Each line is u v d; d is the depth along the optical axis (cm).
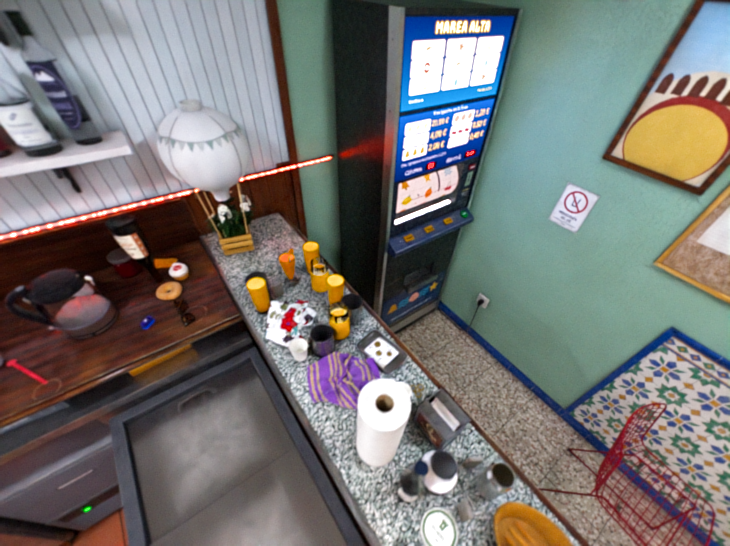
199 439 106.4
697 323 124.4
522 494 79.9
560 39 122.5
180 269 123.8
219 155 101.8
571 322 169.4
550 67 129.0
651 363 144.8
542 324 185.4
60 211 109.6
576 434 195.9
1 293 112.3
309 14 118.2
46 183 103.0
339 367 100.0
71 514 133.6
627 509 169.3
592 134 126.8
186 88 109.7
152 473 98.7
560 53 124.3
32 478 112.1
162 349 104.7
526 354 205.7
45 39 85.1
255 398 117.5
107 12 88.7
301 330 111.6
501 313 208.7
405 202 150.6
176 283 121.2
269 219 158.2
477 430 90.5
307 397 94.5
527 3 126.4
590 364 170.5
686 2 94.1
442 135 137.6
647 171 116.5
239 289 123.7
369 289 196.0
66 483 121.1
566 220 149.0
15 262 109.2
